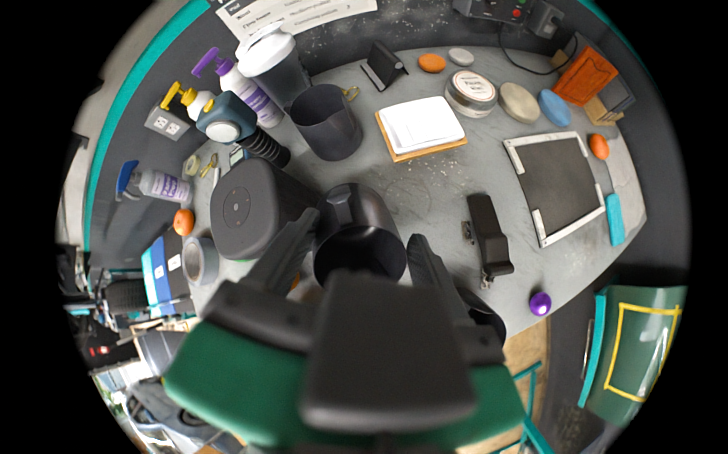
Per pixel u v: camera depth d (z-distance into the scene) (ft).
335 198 0.441
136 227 1.586
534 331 3.335
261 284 0.235
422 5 0.651
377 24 0.806
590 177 0.822
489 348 0.193
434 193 0.982
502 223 0.926
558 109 0.825
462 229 0.942
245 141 0.743
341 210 0.448
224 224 0.573
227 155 1.190
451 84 0.865
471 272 0.931
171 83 0.530
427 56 0.981
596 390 0.862
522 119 0.896
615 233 0.717
